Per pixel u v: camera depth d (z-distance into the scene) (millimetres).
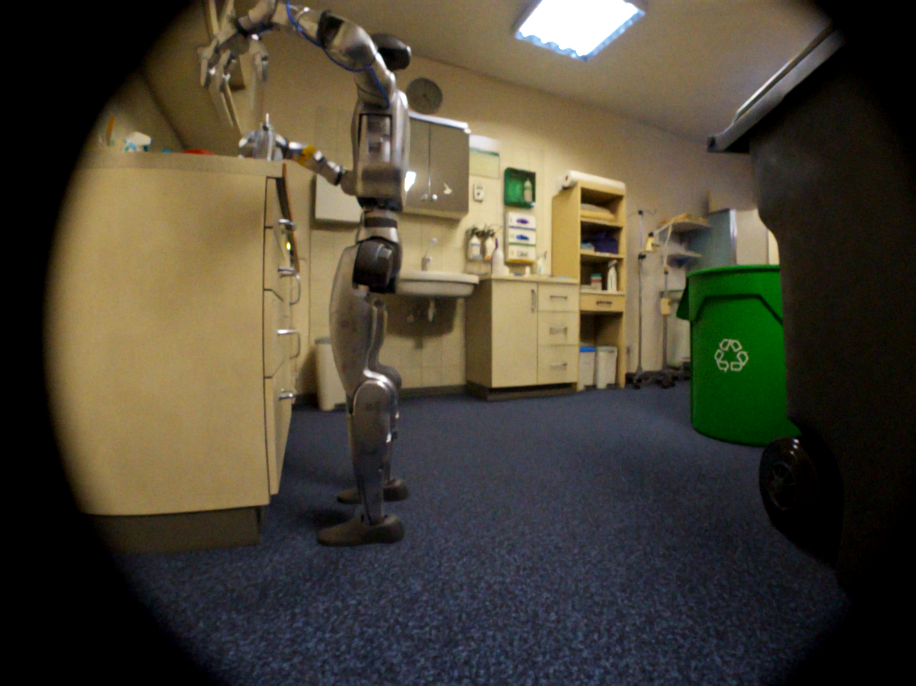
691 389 1991
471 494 1201
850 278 666
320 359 2313
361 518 948
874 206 593
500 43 2688
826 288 732
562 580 776
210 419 820
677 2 2196
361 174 943
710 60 2751
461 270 3016
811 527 805
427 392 2918
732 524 977
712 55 2688
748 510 1050
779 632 575
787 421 1595
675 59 2781
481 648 591
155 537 766
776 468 949
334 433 1857
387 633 617
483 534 964
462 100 2996
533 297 2745
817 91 685
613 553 872
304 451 1575
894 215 551
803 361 811
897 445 560
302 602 679
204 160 800
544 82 3178
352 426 887
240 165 833
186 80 1270
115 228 725
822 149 702
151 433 766
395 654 571
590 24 2449
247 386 854
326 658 549
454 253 2989
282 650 553
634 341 3814
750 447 1624
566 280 2850
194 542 804
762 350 1605
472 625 645
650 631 619
